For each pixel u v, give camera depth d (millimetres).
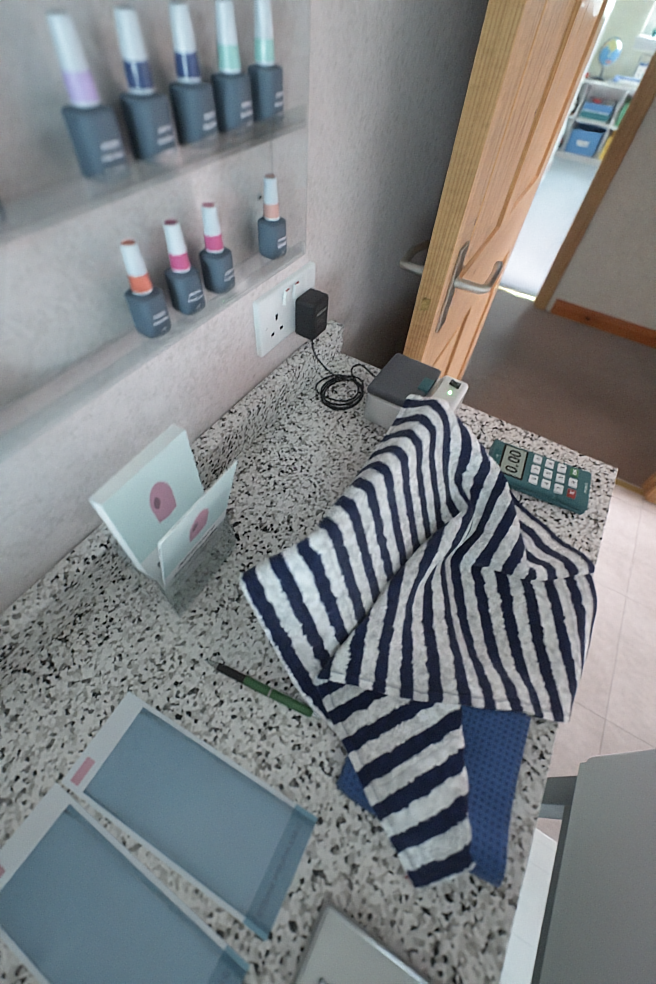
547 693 463
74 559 468
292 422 697
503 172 734
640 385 2234
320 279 683
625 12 3876
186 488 431
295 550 383
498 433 709
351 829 389
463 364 1678
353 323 885
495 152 599
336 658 433
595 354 2380
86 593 485
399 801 375
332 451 664
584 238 2291
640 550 1621
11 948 332
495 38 464
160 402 492
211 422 601
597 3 832
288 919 352
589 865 450
